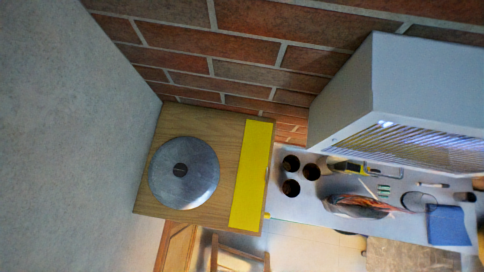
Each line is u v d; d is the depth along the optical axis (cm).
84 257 42.3
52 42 28.4
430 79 25.4
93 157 40.0
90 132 38.2
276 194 86.3
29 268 30.7
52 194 32.4
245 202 56.4
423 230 83.6
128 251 60.9
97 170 41.8
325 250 172.5
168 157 57.9
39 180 29.9
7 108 24.5
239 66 40.4
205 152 58.7
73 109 33.6
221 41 34.4
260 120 62.4
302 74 39.5
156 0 28.8
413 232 83.3
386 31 27.1
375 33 27.0
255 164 59.0
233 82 46.9
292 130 71.8
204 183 56.5
